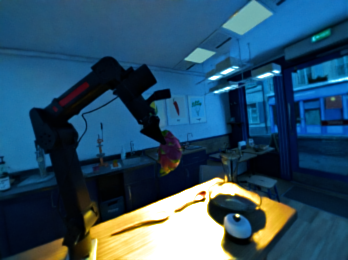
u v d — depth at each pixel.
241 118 3.307
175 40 1.781
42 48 1.638
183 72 2.817
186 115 2.844
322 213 1.590
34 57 1.696
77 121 1.911
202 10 1.320
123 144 2.211
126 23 1.401
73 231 0.325
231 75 3.432
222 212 0.499
